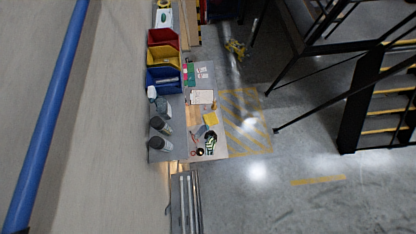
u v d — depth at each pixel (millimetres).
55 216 298
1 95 238
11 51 258
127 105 633
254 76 2972
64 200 320
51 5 341
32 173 223
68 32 325
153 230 748
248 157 2401
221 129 1658
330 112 2656
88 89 424
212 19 3604
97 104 453
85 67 422
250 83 2914
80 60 407
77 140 369
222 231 2047
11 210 201
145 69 896
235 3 3164
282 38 3330
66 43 314
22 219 204
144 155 744
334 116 2627
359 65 1968
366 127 2154
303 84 2881
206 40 3356
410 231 2004
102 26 523
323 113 2652
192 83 1885
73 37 327
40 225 271
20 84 265
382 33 1802
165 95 923
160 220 858
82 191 366
